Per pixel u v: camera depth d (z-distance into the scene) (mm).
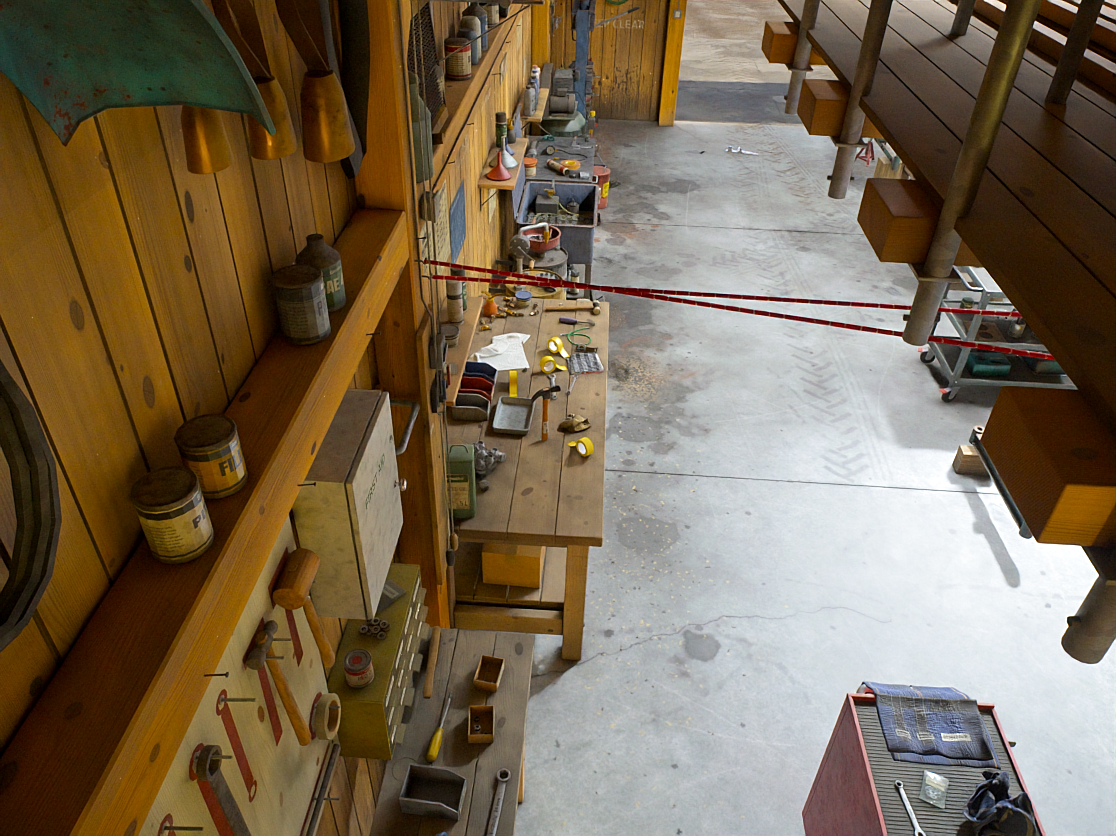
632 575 4214
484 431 3740
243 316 1586
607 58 9824
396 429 2724
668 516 4568
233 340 1548
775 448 5072
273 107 1419
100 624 1126
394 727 2376
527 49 6860
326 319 1715
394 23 2023
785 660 3816
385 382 2616
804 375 5728
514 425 3774
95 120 1093
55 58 927
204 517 1219
